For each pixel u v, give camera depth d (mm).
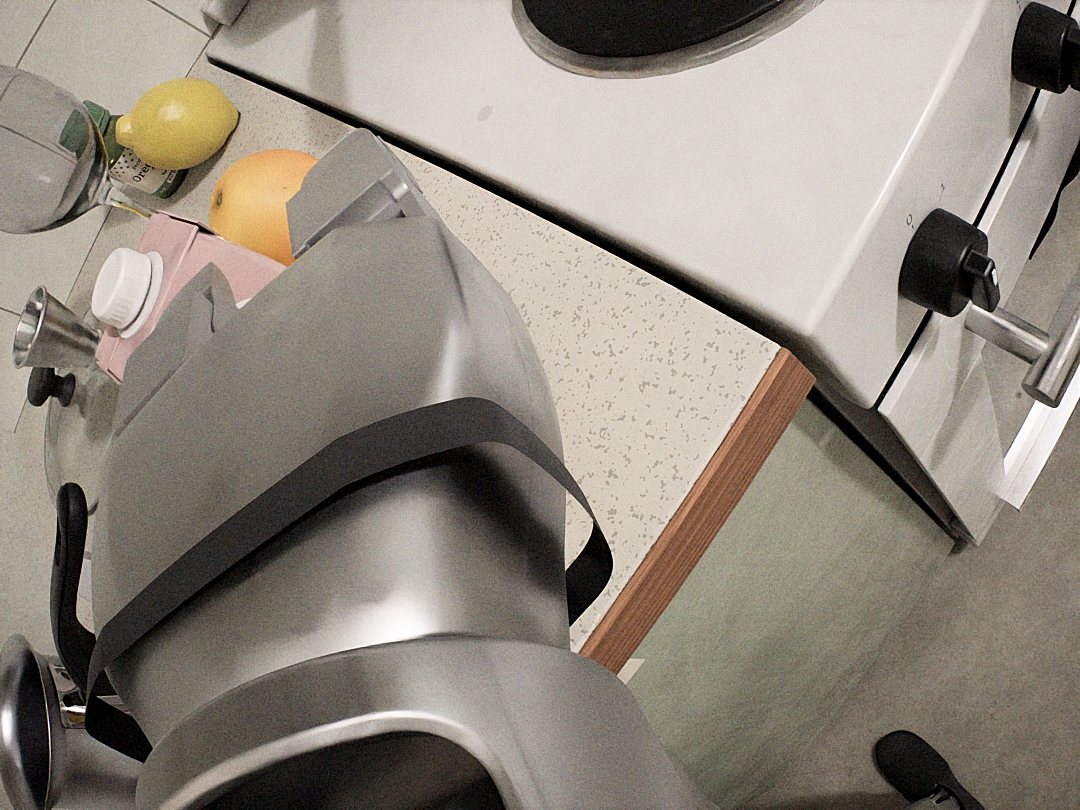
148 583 93
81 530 221
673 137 290
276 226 340
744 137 272
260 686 62
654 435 262
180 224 247
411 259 112
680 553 259
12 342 605
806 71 264
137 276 238
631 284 283
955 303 265
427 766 85
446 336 98
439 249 114
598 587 103
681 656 389
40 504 555
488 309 112
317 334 105
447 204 351
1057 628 855
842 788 956
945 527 880
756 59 278
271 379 105
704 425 252
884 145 240
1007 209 318
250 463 95
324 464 84
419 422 85
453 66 380
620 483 264
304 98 498
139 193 586
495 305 117
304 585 78
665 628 355
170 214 257
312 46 479
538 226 316
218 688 75
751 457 260
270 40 524
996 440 560
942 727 906
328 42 467
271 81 506
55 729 261
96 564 111
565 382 288
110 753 280
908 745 906
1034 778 806
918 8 243
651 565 250
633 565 253
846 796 949
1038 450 774
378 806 87
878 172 239
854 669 814
